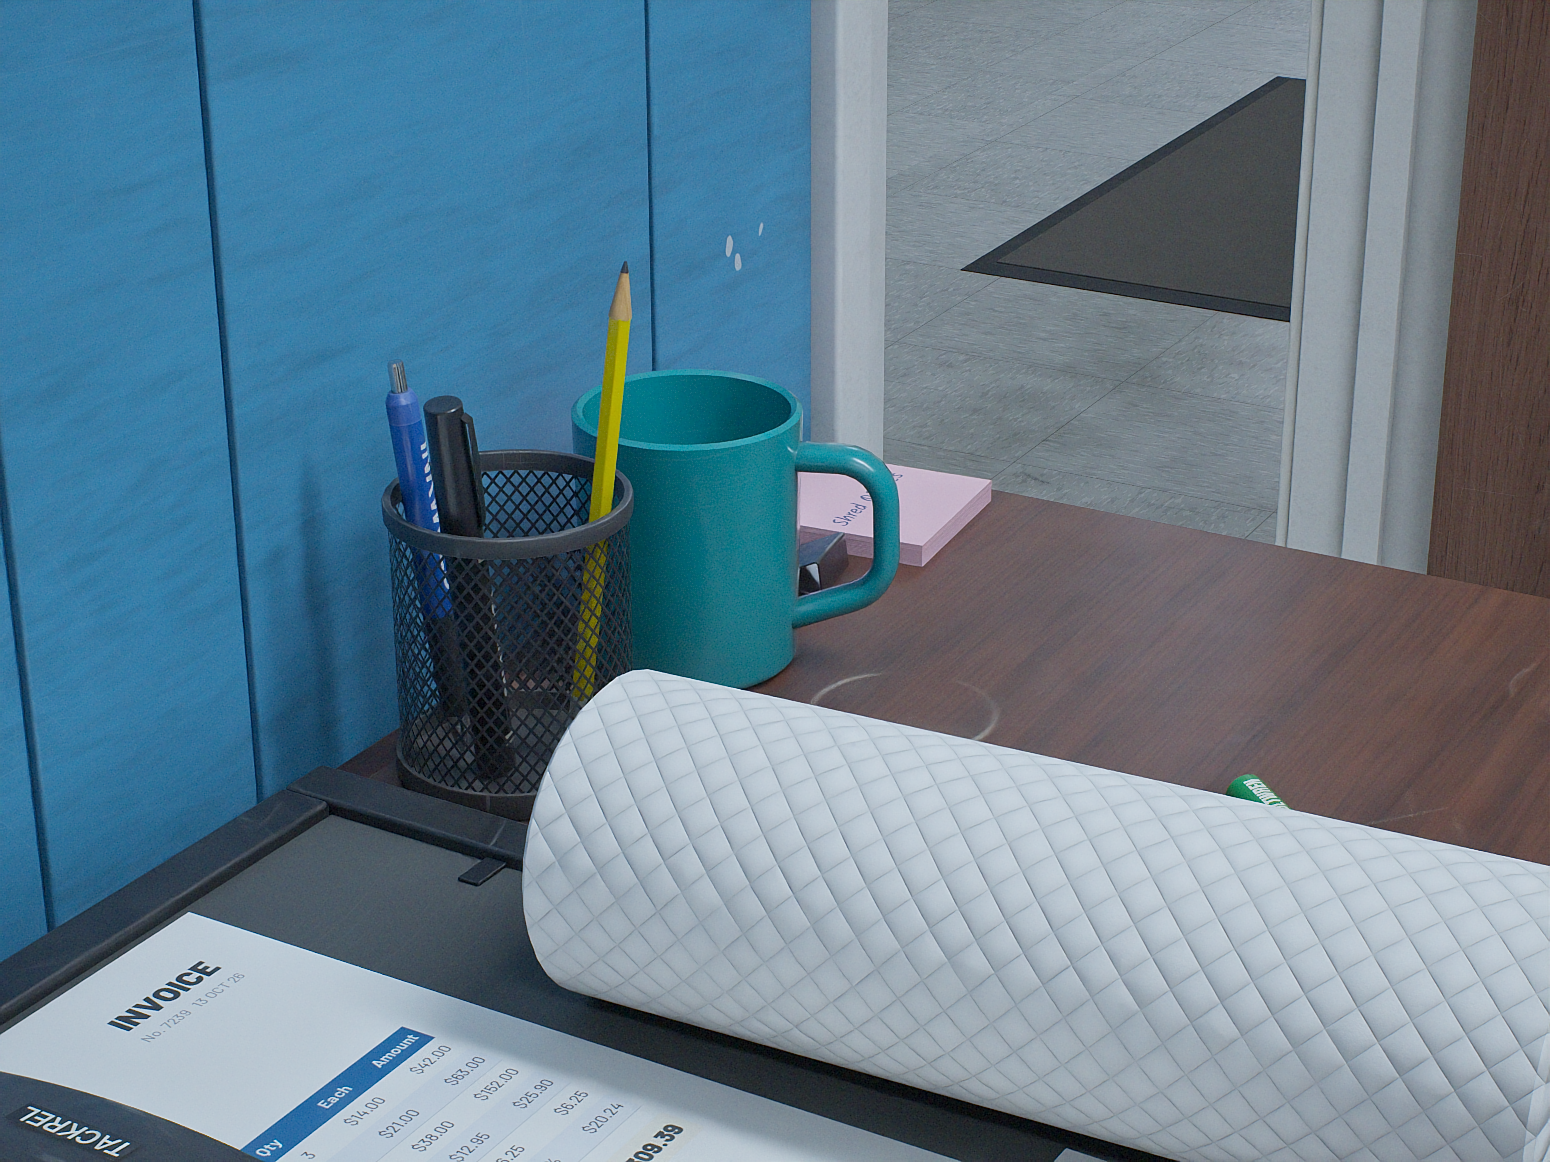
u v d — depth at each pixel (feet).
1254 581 3.811
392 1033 2.763
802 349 4.210
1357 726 3.427
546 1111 2.644
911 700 3.495
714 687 2.751
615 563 3.452
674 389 3.603
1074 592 3.781
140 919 2.931
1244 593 3.776
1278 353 12.039
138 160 2.915
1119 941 2.418
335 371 3.261
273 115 3.083
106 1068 2.711
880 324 4.327
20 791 2.942
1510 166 6.800
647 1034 2.763
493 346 3.523
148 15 2.887
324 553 3.308
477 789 3.271
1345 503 7.461
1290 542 7.575
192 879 3.002
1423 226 7.108
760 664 3.509
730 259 3.980
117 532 2.994
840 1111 2.645
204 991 2.833
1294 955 2.358
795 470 3.469
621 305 3.121
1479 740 3.393
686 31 3.768
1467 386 7.036
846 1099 2.662
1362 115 7.087
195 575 3.116
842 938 2.528
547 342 3.624
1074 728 3.425
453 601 3.180
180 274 3.003
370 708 3.445
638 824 2.628
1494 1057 2.272
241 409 3.130
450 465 3.086
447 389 3.456
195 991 2.833
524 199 3.520
